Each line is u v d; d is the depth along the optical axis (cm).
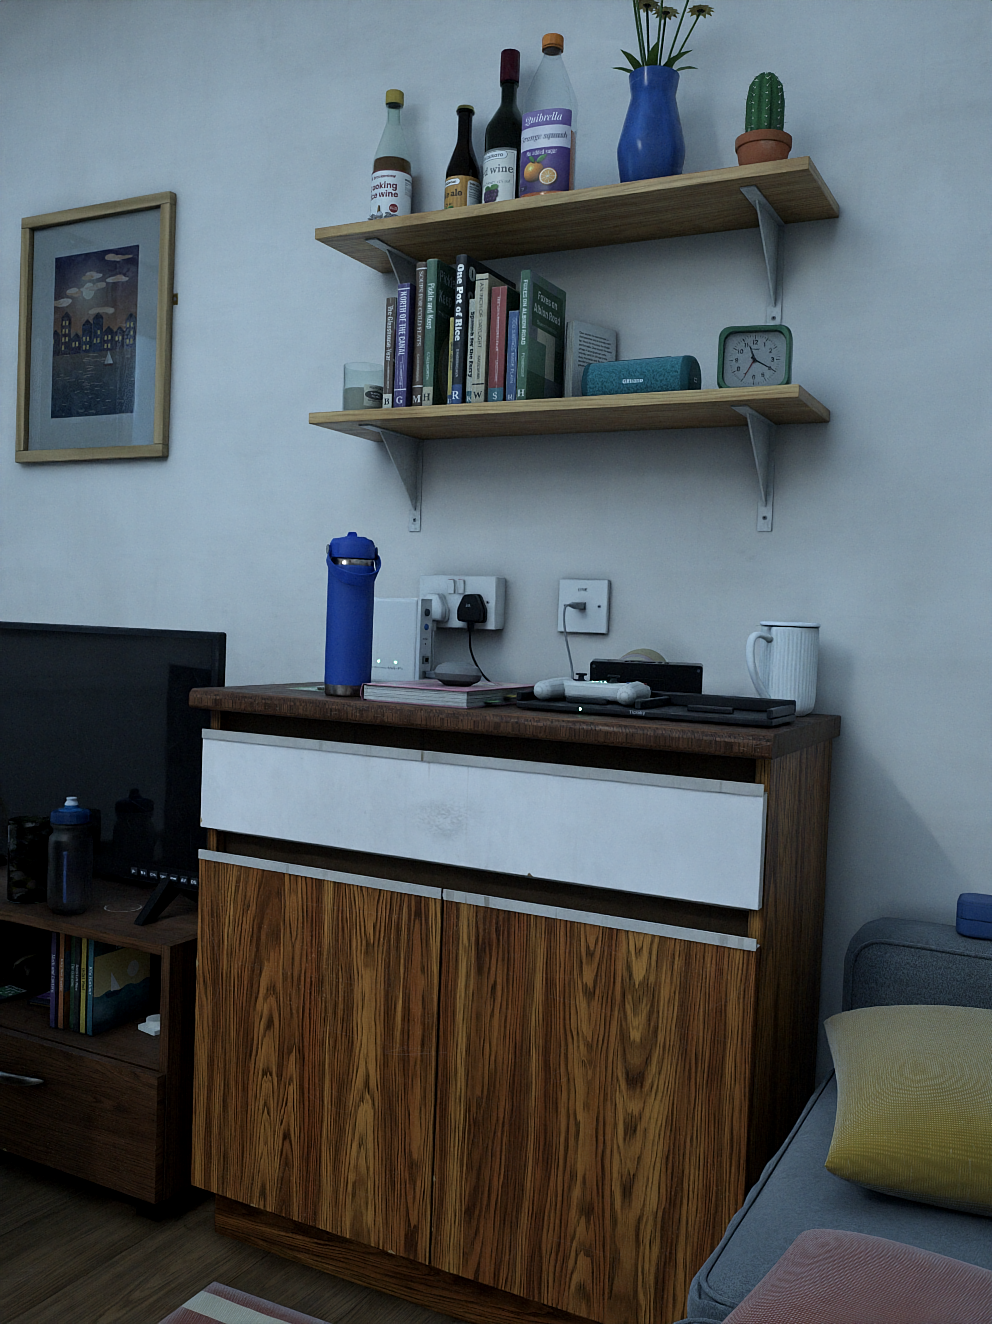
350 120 210.4
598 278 188.5
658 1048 143.5
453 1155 157.3
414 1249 160.5
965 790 164.0
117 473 238.1
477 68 198.2
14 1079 193.1
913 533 166.7
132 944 186.7
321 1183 167.6
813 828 161.9
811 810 160.1
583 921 147.7
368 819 162.9
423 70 203.1
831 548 172.1
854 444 170.3
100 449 237.5
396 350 184.9
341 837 165.0
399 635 192.1
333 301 212.7
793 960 155.0
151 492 233.8
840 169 170.6
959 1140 108.3
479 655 199.7
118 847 205.5
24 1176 200.4
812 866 162.6
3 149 252.4
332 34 211.9
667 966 142.8
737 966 138.8
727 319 178.8
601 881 146.7
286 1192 170.6
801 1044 162.4
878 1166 108.7
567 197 169.2
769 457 175.8
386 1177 162.4
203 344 227.0
